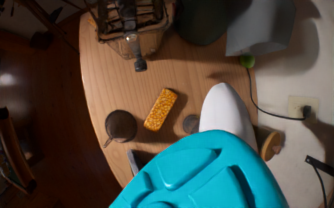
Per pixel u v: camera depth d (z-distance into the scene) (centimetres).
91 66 26.7
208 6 14.2
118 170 31.6
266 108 31.8
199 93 31.8
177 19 22.9
